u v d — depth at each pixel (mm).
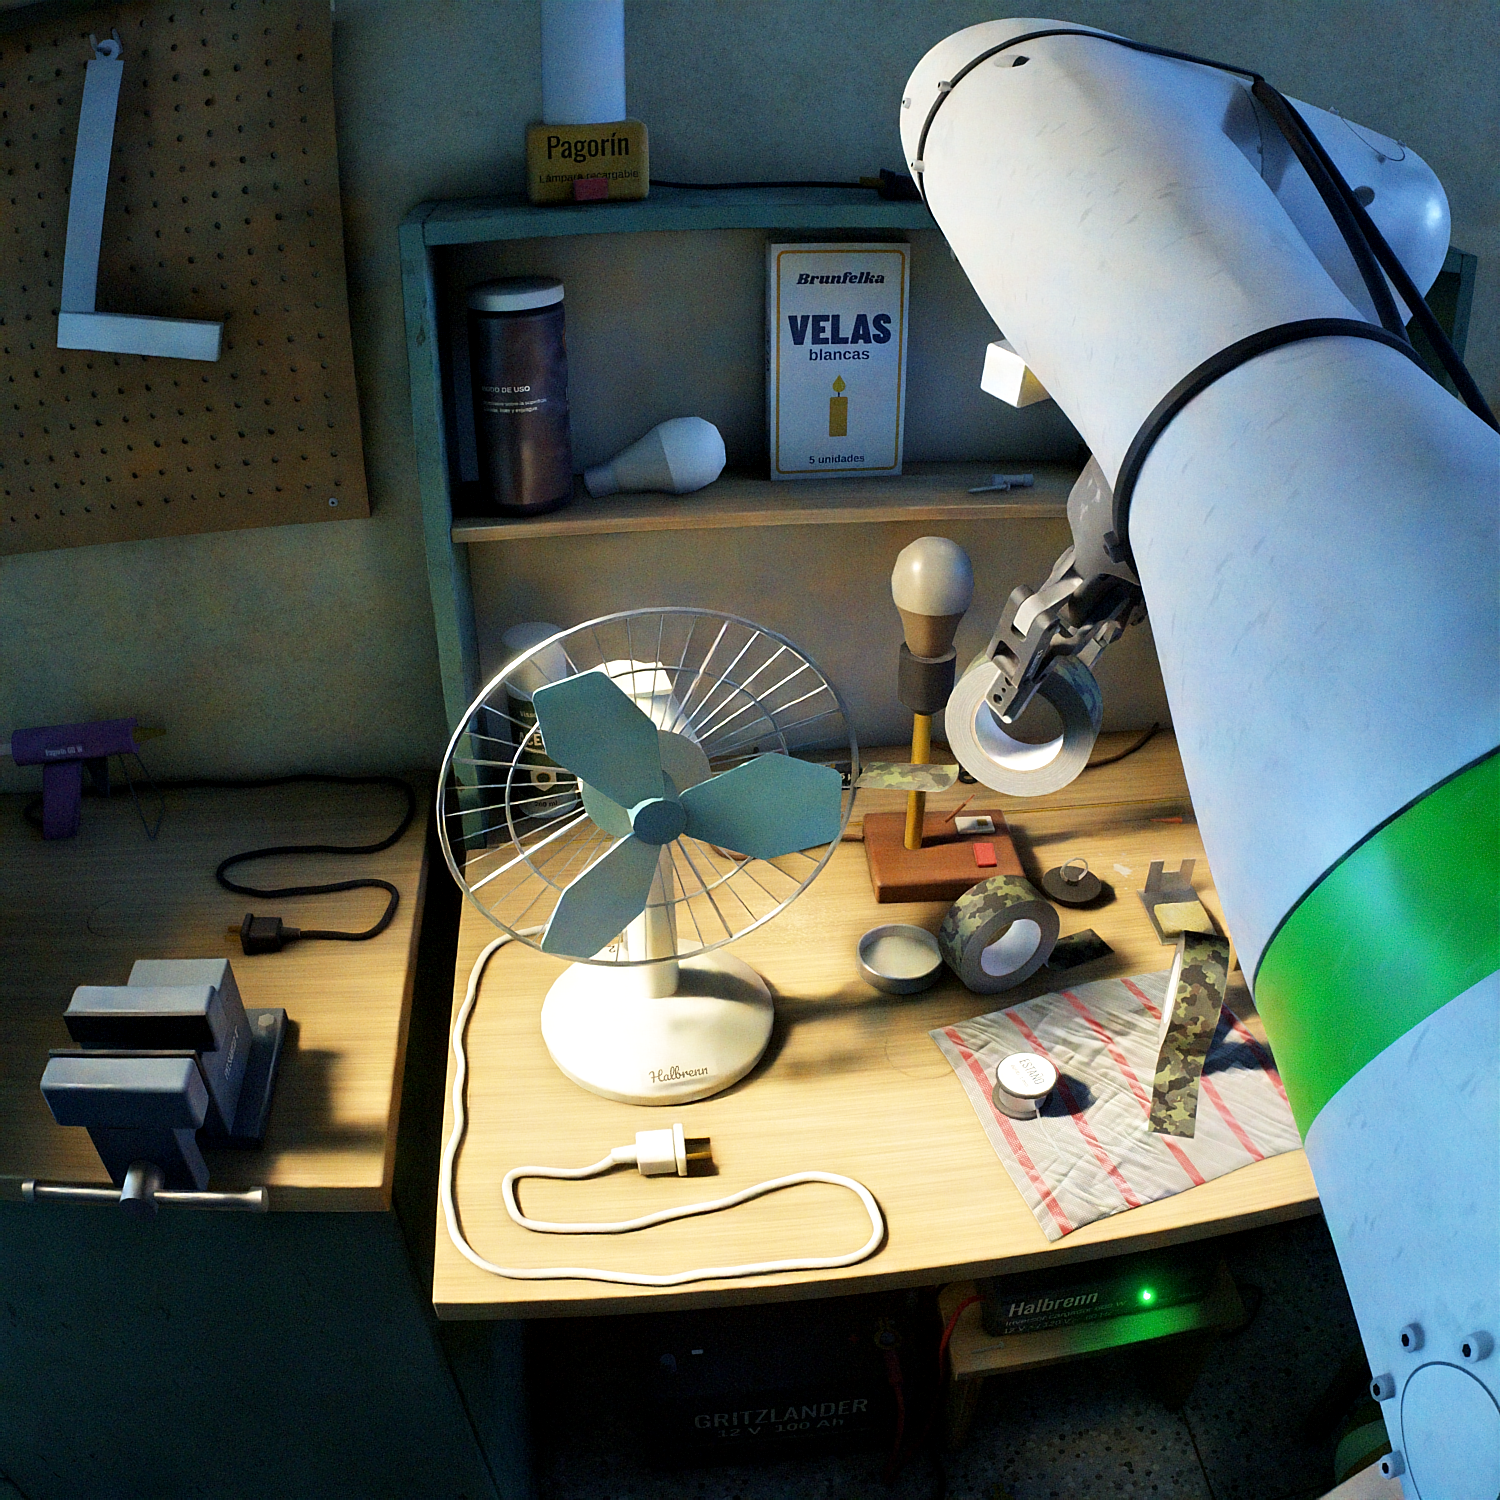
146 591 1070
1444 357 386
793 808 780
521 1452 1293
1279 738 227
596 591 1114
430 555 952
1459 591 208
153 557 1055
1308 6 899
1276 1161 779
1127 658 1208
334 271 931
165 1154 700
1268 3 898
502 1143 810
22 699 1107
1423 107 950
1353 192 399
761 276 987
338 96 877
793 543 1111
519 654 1044
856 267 953
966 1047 884
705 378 1027
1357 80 936
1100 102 355
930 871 1025
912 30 899
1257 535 249
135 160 856
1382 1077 190
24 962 939
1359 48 920
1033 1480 1402
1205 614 259
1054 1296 1315
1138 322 312
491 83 889
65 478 983
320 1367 919
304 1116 821
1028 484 1030
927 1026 906
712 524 979
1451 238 1019
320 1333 892
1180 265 309
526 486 958
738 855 1073
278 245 913
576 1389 1535
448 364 970
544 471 957
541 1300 704
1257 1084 839
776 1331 1404
